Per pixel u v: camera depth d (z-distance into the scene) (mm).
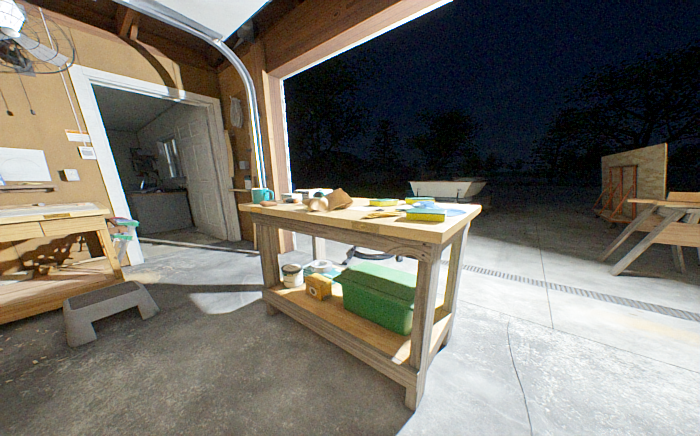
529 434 668
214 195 2654
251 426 701
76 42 1588
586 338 1051
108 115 3730
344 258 2125
